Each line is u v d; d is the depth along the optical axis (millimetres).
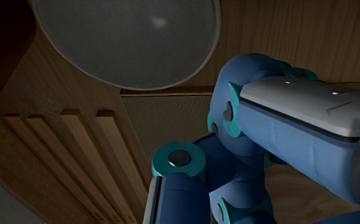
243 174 89
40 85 366
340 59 284
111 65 263
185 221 65
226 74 74
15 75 358
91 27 255
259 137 62
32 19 282
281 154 56
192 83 332
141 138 405
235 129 74
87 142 436
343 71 295
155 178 77
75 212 630
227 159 83
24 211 518
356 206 481
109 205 625
